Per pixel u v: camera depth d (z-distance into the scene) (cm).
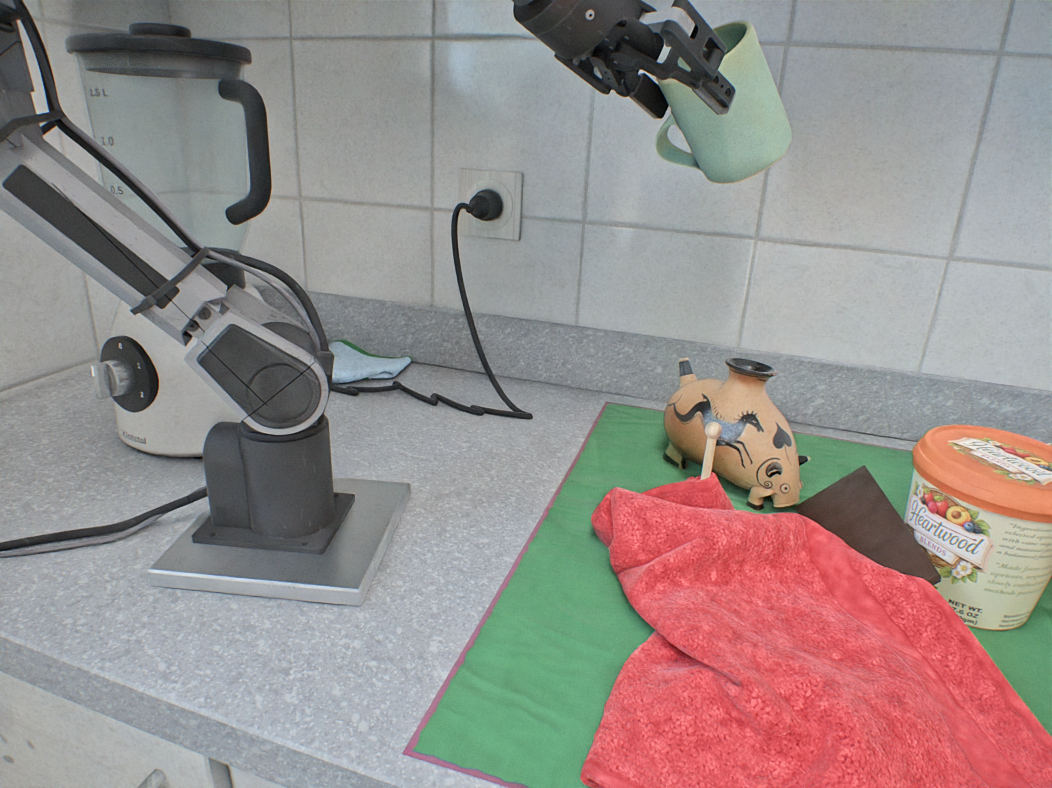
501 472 63.9
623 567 47.2
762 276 75.5
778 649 39.2
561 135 77.1
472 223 83.5
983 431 49.5
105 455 62.8
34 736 47.8
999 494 41.2
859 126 67.5
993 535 42.3
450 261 86.8
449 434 71.2
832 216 71.2
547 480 62.8
